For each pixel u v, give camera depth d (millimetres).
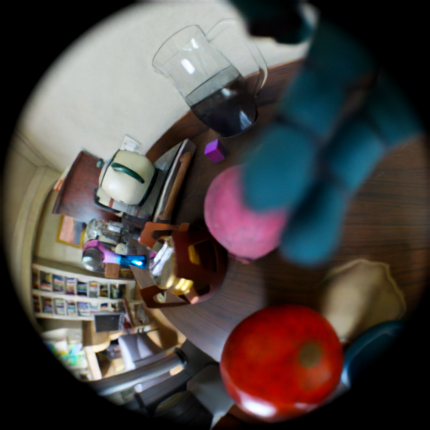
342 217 69
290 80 115
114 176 166
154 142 362
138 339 749
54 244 796
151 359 473
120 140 373
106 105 190
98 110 195
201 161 227
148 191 234
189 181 224
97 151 434
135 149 410
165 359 161
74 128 223
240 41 78
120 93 168
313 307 57
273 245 63
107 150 436
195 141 293
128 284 1904
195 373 147
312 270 71
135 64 103
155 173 252
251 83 145
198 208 179
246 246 62
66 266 916
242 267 109
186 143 223
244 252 68
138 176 170
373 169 52
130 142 374
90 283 1190
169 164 209
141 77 142
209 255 122
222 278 107
